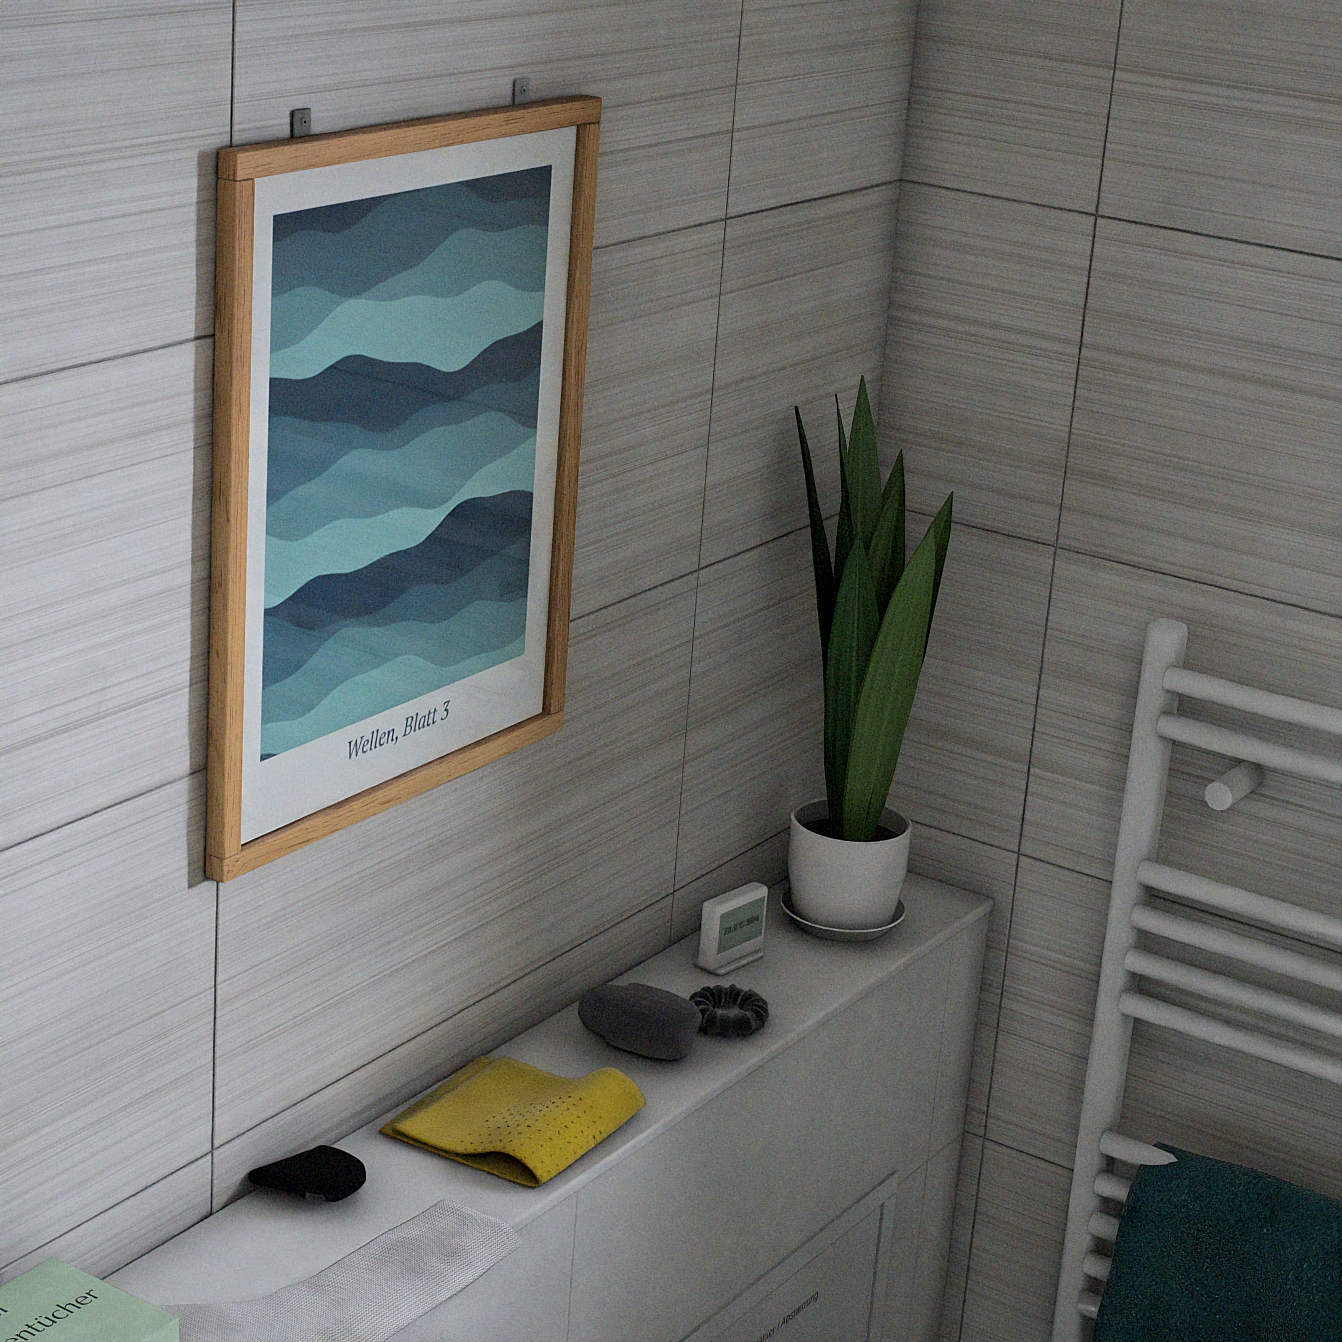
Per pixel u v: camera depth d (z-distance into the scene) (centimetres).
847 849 253.6
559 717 226.8
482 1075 227.3
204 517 187.6
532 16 204.2
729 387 239.9
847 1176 257.6
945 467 261.1
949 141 252.7
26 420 171.7
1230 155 238.7
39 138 167.0
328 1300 196.4
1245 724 250.9
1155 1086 265.1
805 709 265.8
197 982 199.1
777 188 238.6
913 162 255.2
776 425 248.2
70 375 173.9
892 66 249.9
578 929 240.9
